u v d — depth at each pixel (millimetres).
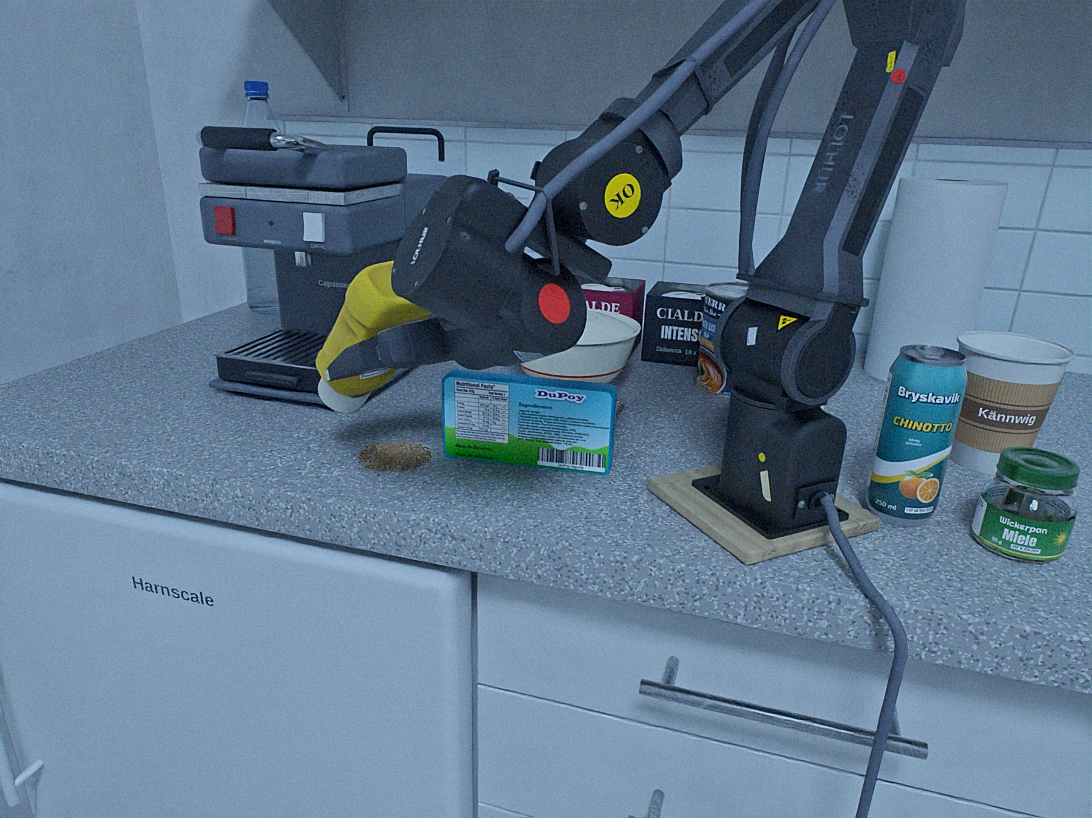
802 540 552
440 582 610
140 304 1285
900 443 570
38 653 795
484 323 422
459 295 404
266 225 749
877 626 509
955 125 935
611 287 1023
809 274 529
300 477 645
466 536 582
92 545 712
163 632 725
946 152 943
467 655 664
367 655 657
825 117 973
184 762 786
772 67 533
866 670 567
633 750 659
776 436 546
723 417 800
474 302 409
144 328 1300
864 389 895
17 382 840
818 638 525
